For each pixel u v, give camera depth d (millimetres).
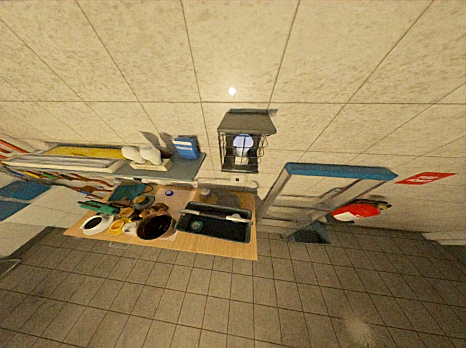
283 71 257
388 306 923
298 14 193
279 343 804
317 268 1107
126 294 994
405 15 184
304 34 210
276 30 210
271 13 195
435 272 1074
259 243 1276
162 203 770
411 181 538
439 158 413
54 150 545
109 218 695
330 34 207
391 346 790
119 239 613
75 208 1252
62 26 234
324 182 629
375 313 898
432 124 318
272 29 209
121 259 1182
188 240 605
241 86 289
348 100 291
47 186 1087
